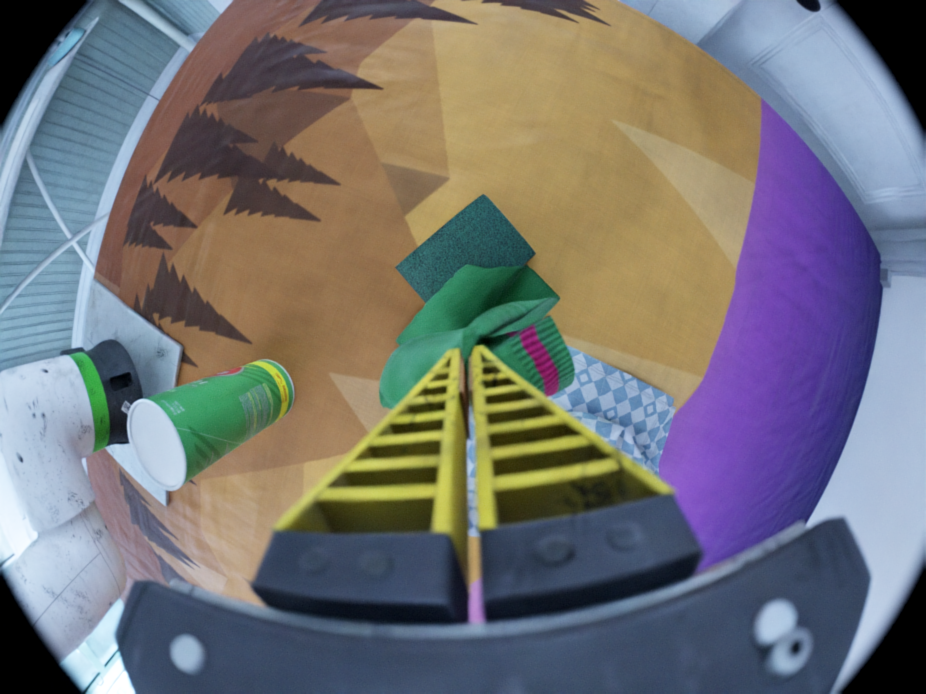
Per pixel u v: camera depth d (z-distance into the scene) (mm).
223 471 366
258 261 334
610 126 310
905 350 236
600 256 329
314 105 310
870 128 199
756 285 327
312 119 313
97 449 272
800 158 298
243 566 388
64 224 536
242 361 348
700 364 341
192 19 569
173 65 726
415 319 309
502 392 87
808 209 309
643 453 353
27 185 329
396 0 287
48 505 140
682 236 323
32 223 434
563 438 65
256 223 328
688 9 277
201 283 337
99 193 748
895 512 161
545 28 292
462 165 320
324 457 359
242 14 282
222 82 301
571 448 62
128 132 736
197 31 667
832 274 319
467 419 96
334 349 344
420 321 305
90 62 306
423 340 166
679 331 336
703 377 342
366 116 313
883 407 276
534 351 127
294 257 333
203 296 339
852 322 327
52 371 202
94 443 258
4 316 388
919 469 134
